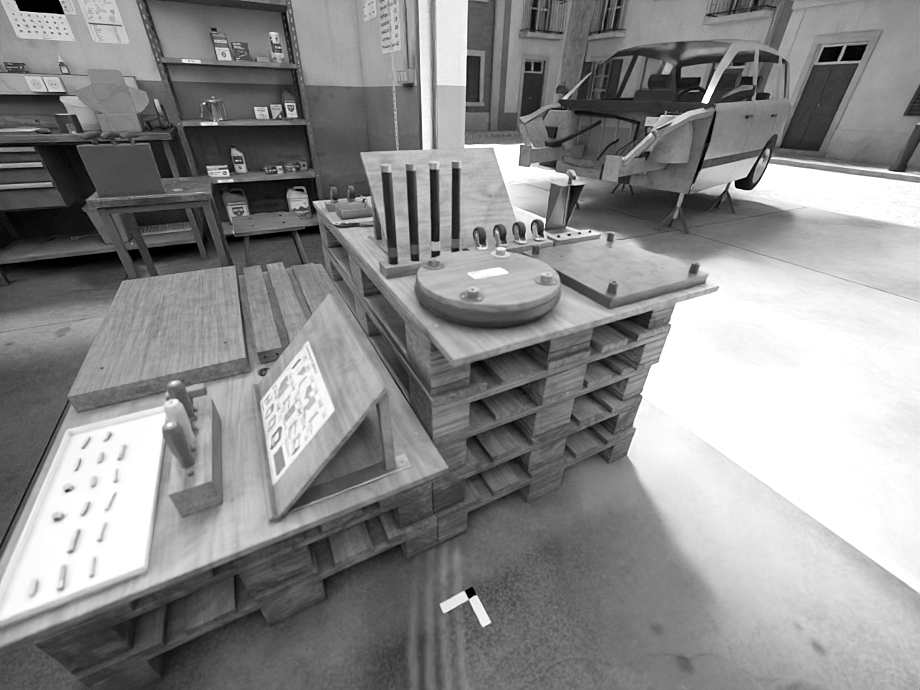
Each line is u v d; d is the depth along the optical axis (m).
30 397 1.724
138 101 2.717
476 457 1.140
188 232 3.188
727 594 1.089
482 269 0.932
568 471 1.437
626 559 1.166
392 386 1.116
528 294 0.819
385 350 1.265
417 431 0.969
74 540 0.709
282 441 0.867
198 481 0.749
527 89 15.622
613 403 1.320
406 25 2.570
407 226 1.171
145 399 1.049
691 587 1.103
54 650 0.747
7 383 1.802
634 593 1.086
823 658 0.967
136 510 0.770
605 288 0.941
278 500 0.776
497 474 1.242
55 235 3.060
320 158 3.707
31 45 2.606
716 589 1.099
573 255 1.134
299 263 3.132
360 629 1.001
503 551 1.180
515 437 1.210
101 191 1.472
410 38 2.564
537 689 0.906
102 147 1.416
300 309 1.406
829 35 9.271
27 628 0.601
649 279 0.993
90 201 1.450
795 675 0.938
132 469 0.852
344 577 1.108
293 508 0.779
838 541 1.227
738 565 1.157
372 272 1.105
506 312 0.783
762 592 1.095
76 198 2.829
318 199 3.871
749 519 1.286
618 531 1.241
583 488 1.376
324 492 0.811
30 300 2.504
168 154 2.745
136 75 2.894
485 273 0.911
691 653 0.971
